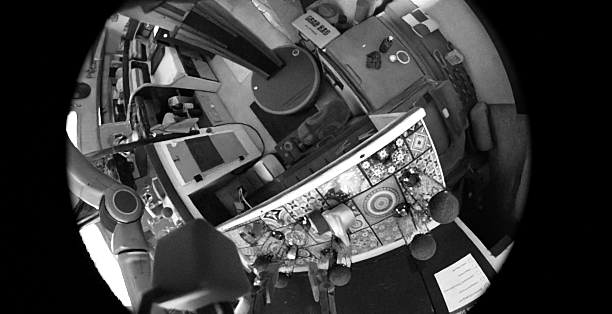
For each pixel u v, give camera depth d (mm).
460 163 392
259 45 479
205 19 219
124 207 106
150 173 547
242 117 1224
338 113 568
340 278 161
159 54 709
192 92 972
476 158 339
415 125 175
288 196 262
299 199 274
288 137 858
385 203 224
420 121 170
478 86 240
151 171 553
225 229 413
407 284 136
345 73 507
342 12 558
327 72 660
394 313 97
